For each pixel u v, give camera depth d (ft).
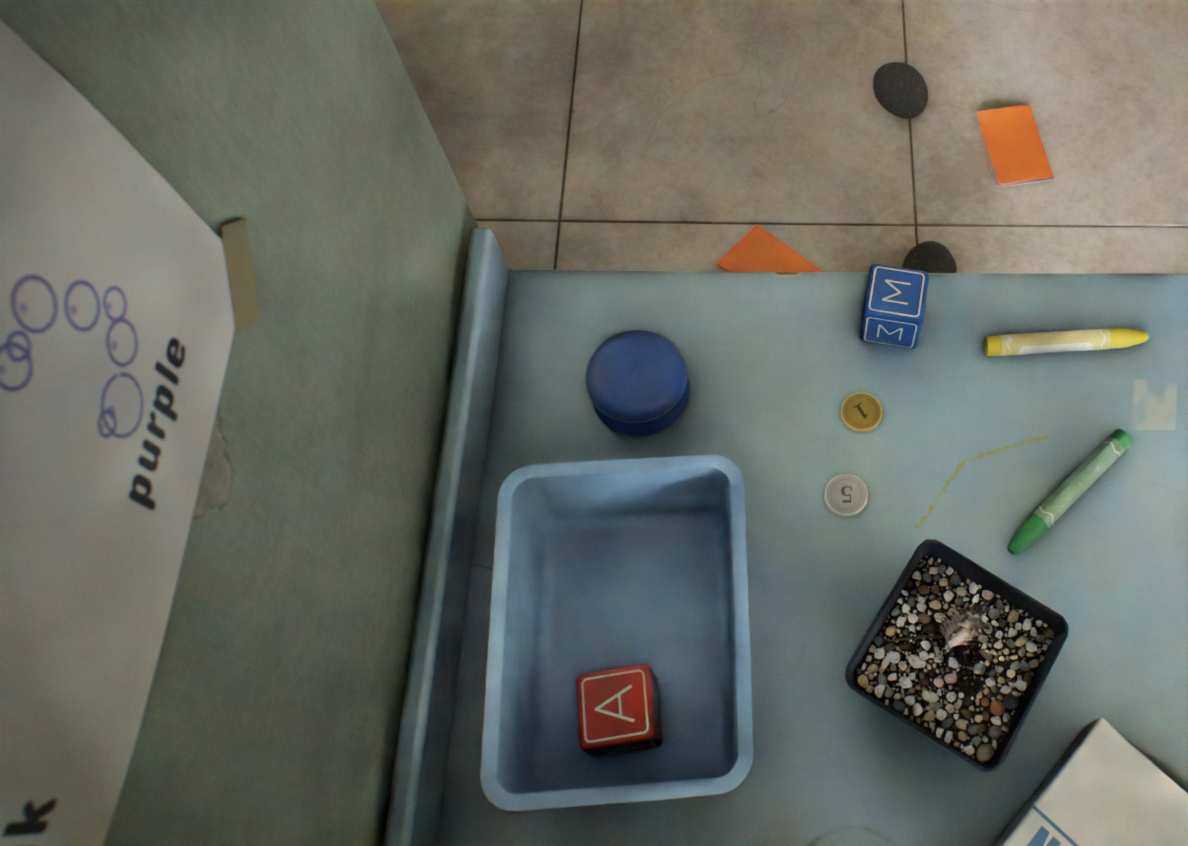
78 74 0.924
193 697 1.086
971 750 1.563
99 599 0.936
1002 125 4.206
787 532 1.912
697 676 1.785
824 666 1.817
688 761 1.728
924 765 1.761
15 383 0.842
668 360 1.909
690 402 2.007
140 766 1.006
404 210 1.686
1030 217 4.058
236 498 1.169
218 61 1.135
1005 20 4.464
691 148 4.093
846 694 1.800
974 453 1.999
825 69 4.295
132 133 0.989
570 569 1.847
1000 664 1.633
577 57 4.246
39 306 0.866
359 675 1.505
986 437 2.015
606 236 3.905
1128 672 1.846
